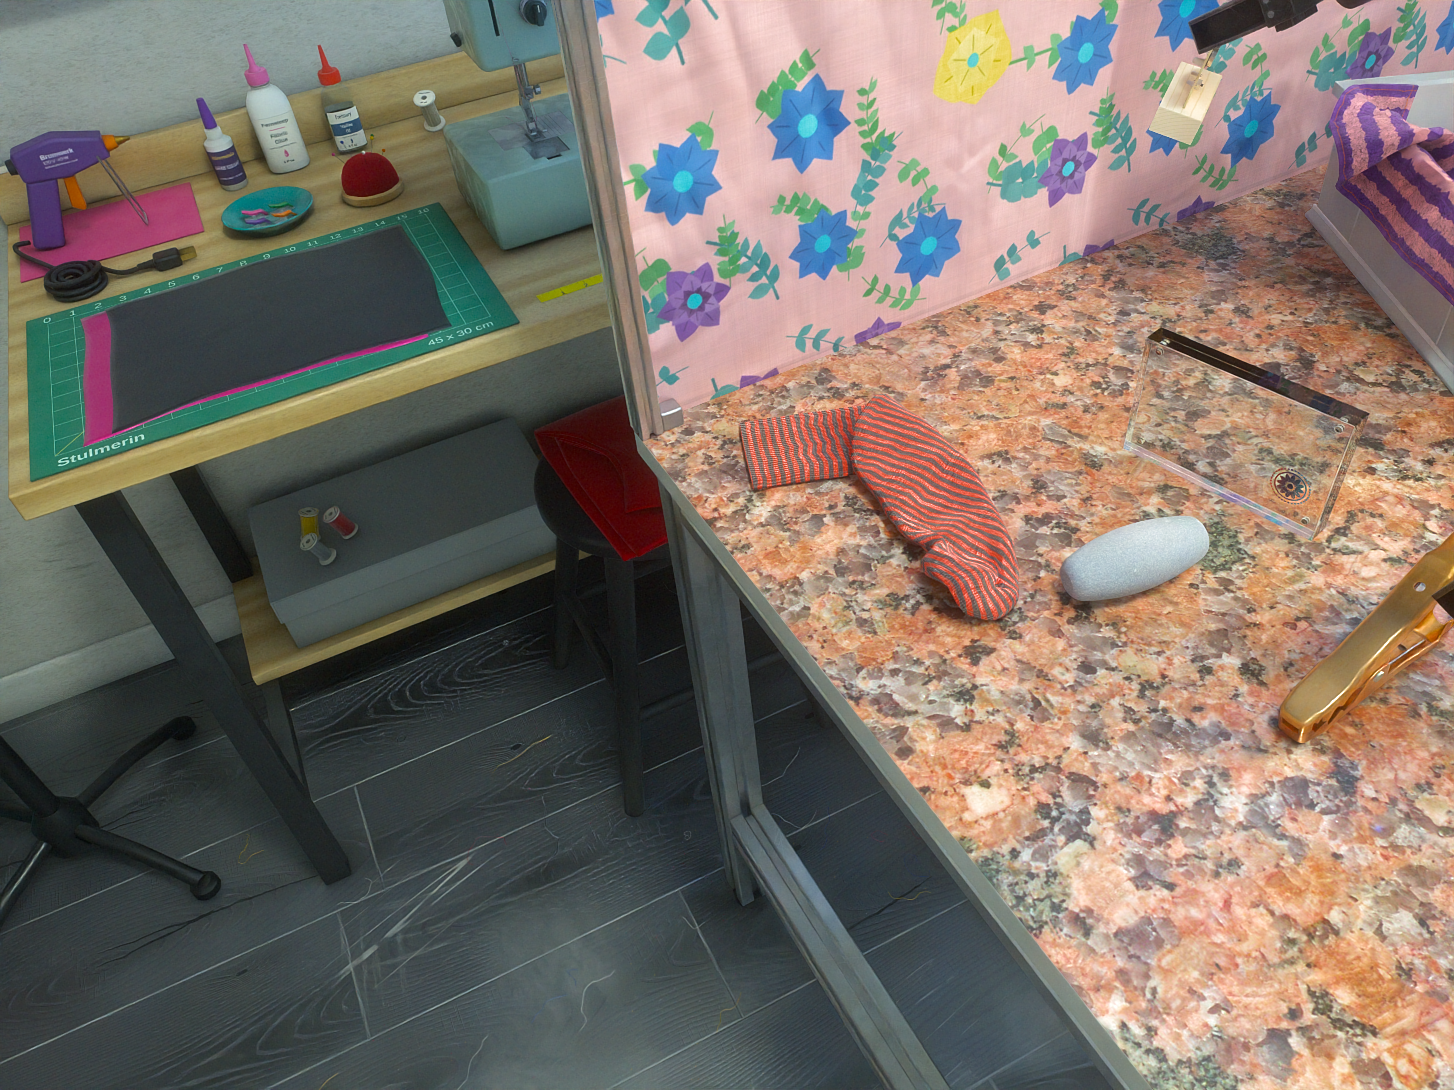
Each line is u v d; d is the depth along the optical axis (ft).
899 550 2.654
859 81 2.762
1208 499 2.688
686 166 2.677
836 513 2.766
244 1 4.372
